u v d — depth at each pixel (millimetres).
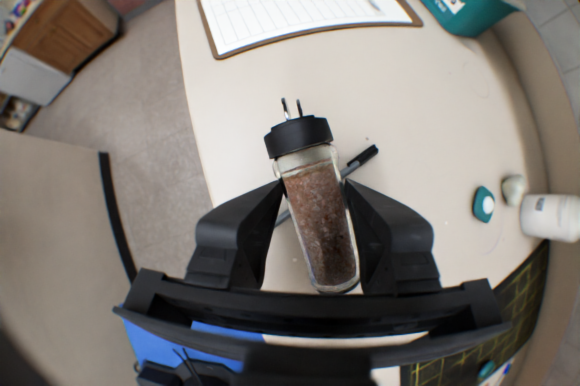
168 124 1074
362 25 181
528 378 182
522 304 208
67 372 359
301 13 178
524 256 205
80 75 1023
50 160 585
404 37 185
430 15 180
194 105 191
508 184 179
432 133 194
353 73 190
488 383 222
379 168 196
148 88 1055
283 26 180
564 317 131
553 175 177
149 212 1106
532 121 189
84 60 962
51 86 852
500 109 190
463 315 52
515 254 204
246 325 79
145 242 1117
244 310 61
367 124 193
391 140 194
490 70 185
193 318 84
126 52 1026
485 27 140
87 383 423
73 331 504
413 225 69
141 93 1056
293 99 192
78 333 527
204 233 78
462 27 155
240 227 79
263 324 79
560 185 163
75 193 758
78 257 697
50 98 953
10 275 277
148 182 1095
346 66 189
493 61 183
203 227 79
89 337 579
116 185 1094
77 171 787
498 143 193
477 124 192
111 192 1071
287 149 114
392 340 209
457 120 192
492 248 203
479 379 218
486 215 185
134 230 1113
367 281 101
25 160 419
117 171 1088
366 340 208
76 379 381
